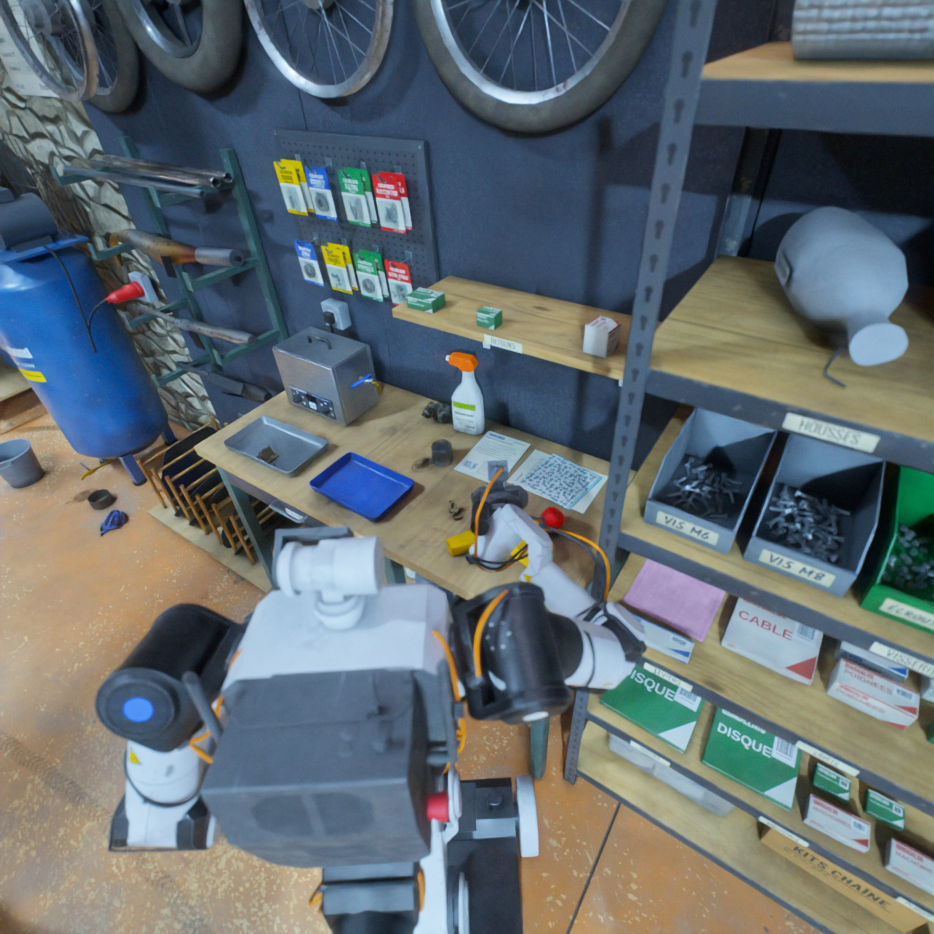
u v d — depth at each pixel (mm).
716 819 1557
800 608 857
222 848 1649
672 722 1383
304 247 1698
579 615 916
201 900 1554
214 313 2379
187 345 2698
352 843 589
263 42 1359
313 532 643
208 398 2911
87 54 1629
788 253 859
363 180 1460
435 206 1436
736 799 1268
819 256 781
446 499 1493
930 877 1114
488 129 1241
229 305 2274
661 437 1188
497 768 1793
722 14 910
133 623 2277
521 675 625
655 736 1372
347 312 1860
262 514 2538
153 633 670
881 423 651
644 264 688
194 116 1755
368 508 1473
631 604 1258
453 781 1174
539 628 663
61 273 2316
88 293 2432
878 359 704
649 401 1406
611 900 1520
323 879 739
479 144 1273
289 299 2019
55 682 2086
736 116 555
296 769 525
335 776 518
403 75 1282
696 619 1222
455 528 1409
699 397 751
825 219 829
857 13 538
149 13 1522
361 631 663
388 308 1751
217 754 541
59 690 2060
